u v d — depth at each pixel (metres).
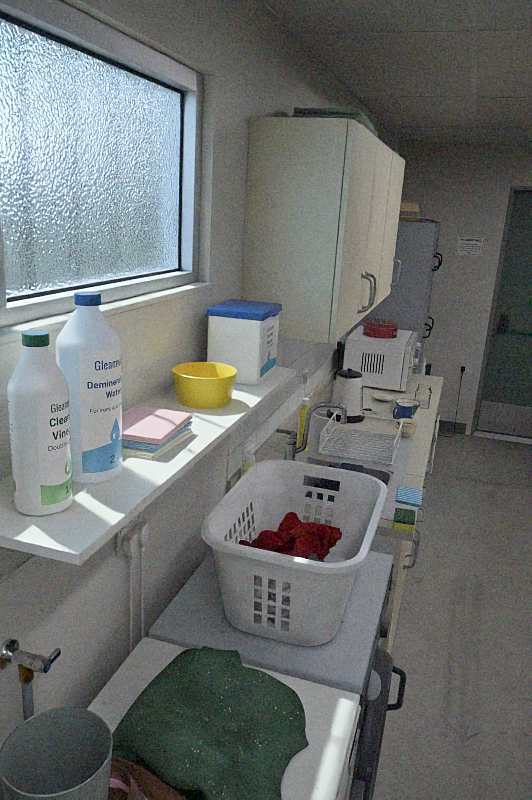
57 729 1.073
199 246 1.717
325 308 1.930
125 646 1.558
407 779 2.168
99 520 0.913
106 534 0.887
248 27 1.749
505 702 2.538
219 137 1.666
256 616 1.601
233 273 1.910
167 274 1.605
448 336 5.459
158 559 1.676
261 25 1.840
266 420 2.475
